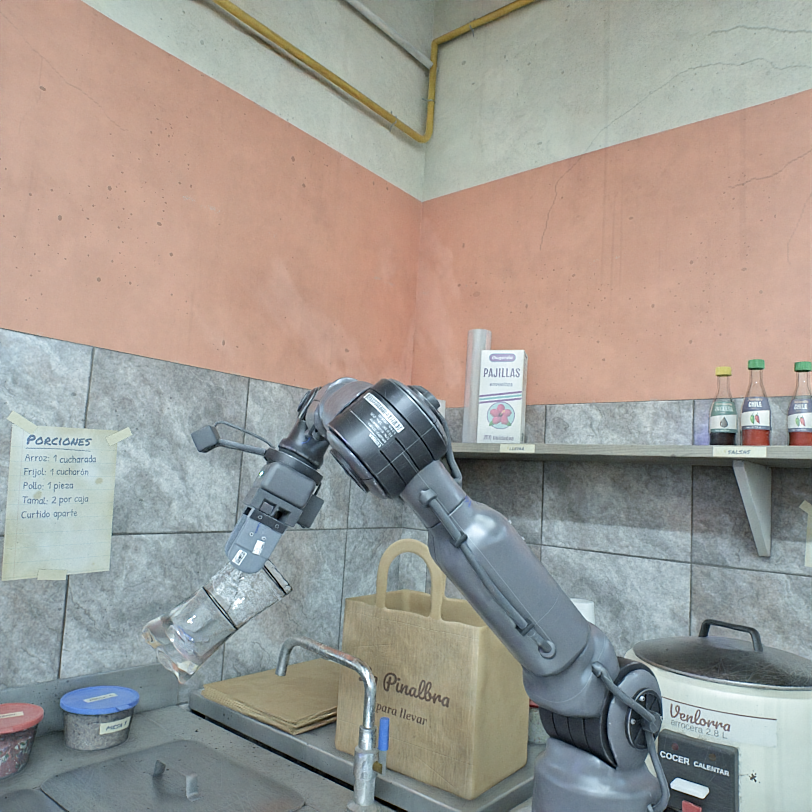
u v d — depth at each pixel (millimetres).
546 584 478
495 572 460
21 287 1148
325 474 1693
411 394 443
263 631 1533
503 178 1846
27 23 1168
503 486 1721
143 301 1325
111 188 1278
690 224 1496
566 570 1582
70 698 1129
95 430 1243
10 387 1131
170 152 1378
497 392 1496
